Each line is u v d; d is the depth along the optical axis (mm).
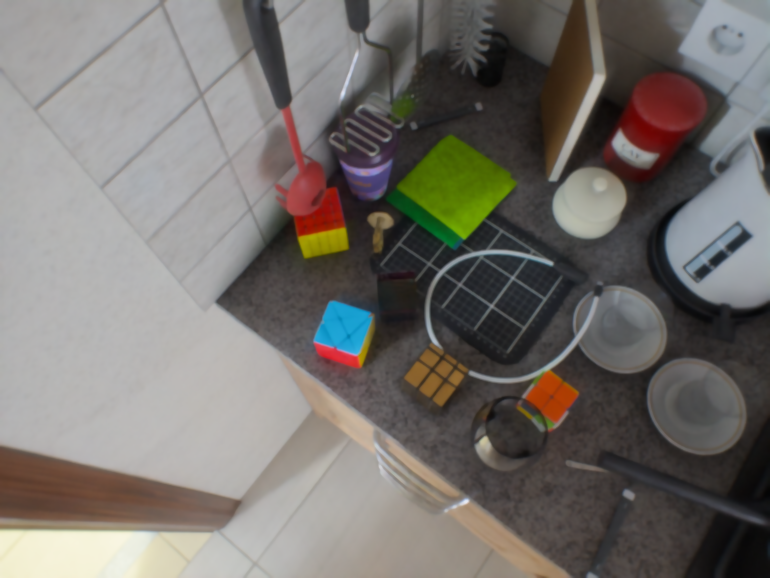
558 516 685
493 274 793
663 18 745
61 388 631
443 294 783
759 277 676
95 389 685
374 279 795
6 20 357
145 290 653
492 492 695
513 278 791
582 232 773
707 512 686
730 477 700
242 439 1264
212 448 1139
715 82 767
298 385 1281
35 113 418
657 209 831
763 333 764
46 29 381
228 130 596
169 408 878
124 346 683
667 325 769
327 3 609
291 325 772
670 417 721
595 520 684
